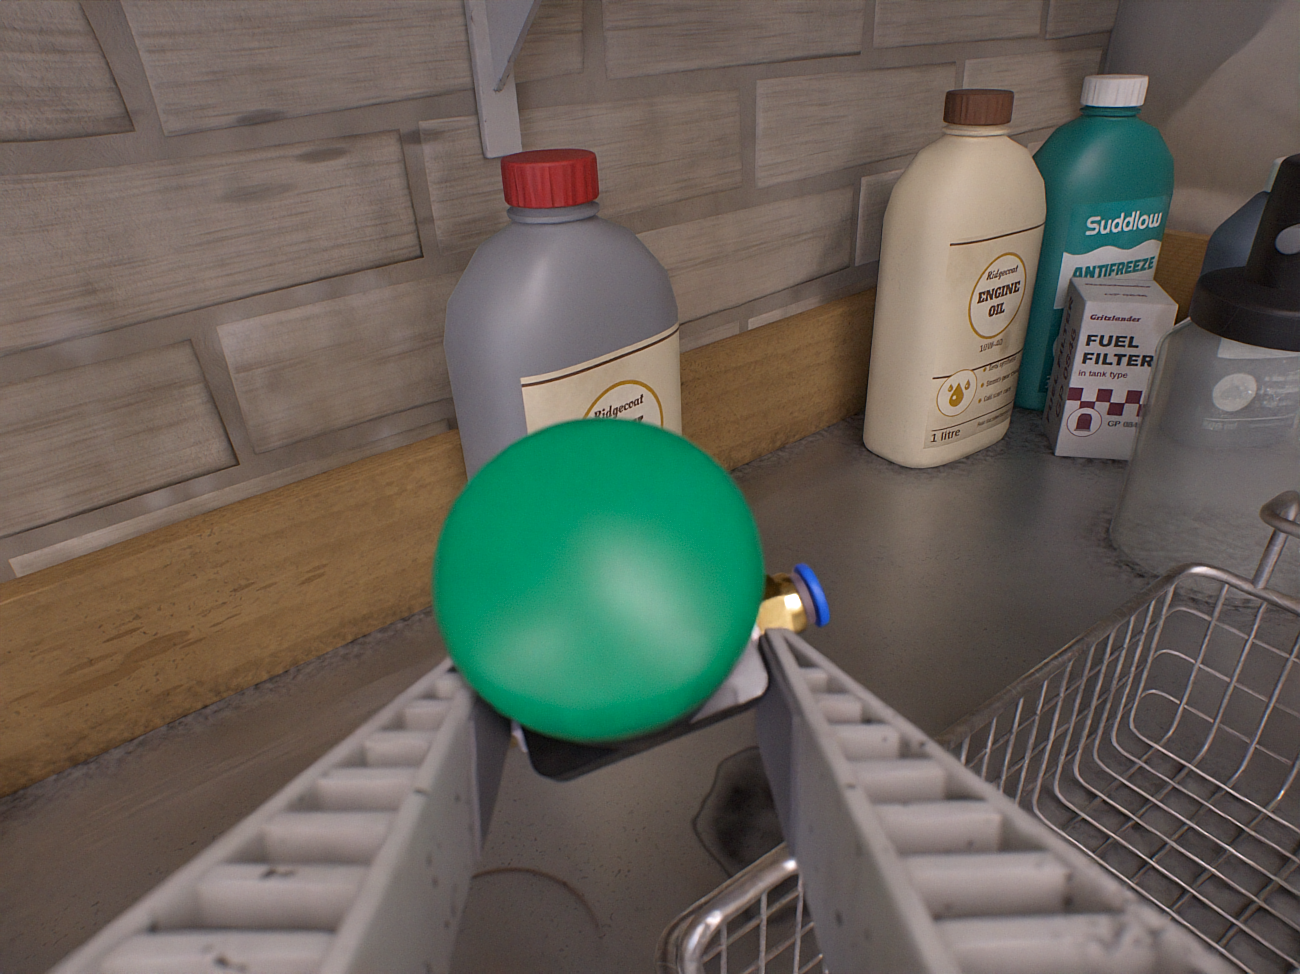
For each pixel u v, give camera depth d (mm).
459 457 443
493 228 446
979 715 262
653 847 327
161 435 379
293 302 398
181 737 387
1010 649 416
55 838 341
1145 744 358
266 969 64
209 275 368
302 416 417
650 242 513
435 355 450
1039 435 612
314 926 74
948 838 84
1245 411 565
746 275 574
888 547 497
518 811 344
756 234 566
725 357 542
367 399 435
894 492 551
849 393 641
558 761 120
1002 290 531
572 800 348
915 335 530
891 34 577
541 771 119
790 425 610
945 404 550
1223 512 512
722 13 485
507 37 386
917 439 562
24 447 346
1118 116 558
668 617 93
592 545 95
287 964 64
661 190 505
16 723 352
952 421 559
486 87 407
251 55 346
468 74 408
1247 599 439
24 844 339
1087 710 321
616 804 345
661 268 377
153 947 65
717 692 122
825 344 601
